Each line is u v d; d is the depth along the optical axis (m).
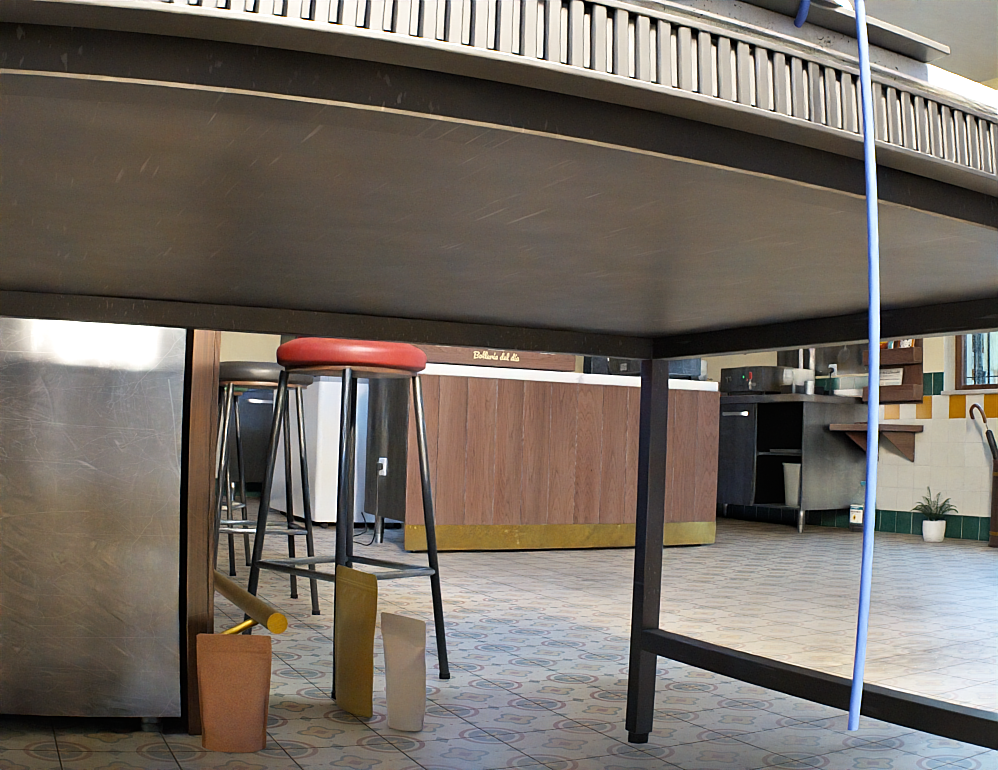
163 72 0.460
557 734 1.992
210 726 1.748
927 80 0.667
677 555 5.423
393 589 3.922
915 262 1.045
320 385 6.343
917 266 1.068
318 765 1.722
